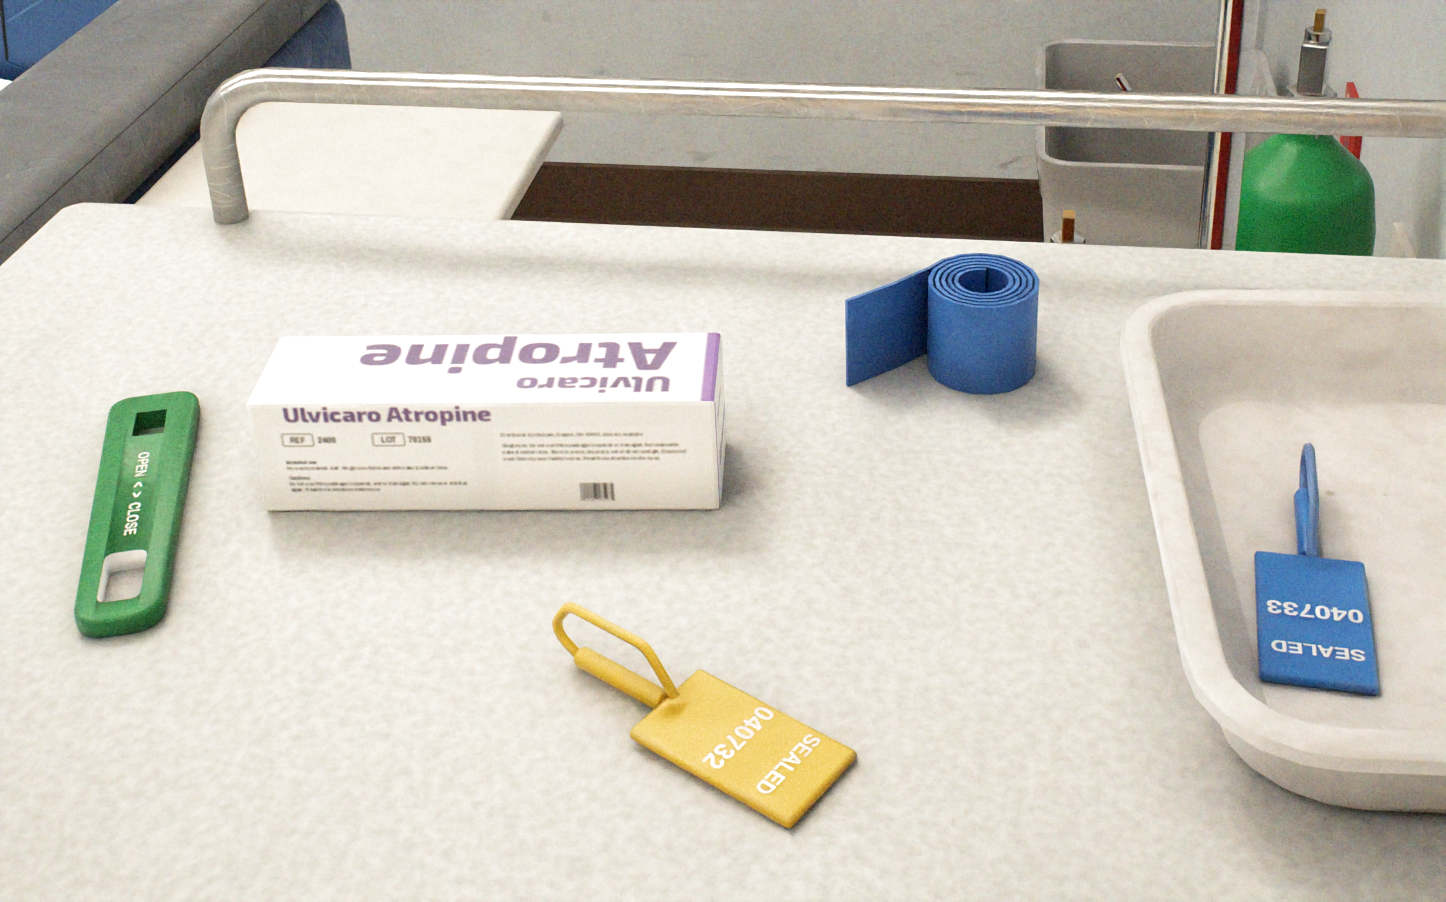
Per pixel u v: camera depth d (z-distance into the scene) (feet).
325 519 1.344
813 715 1.138
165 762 1.123
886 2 7.592
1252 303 1.421
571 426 1.306
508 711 1.152
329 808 1.082
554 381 1.321
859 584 1.252
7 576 1.297
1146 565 1.259
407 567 1.289
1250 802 1.059
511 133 4.394
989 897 1.003
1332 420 1.387
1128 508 1.319
